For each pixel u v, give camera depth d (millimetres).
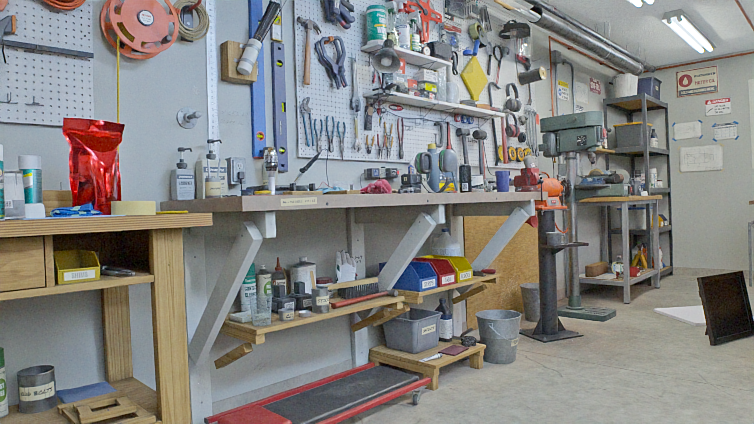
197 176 2046
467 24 3490
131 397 1625
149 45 1919
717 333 2934
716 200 5245
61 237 1679
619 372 2546
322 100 2549
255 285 2155
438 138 3223
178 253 1485
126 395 1545
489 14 3699
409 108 3028
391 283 2452
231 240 2199
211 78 2137
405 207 2419
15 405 1556
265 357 2307
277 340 2356
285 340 2388
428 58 2945
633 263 5127
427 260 2825
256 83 2274
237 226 1755
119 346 1805
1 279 1167
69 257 1469
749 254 4648
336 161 2640
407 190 2217
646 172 4945
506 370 2665
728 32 4443
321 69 2549
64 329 1722
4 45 1563
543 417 2061
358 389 2213
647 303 4146
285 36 2423
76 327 1750
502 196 2611
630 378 2452
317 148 2501
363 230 2768
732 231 5147
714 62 5211
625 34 4482
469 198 2397
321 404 2055
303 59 2468
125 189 1884
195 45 2094
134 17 1787
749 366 2510
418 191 2615
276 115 2348
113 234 1801
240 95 2244
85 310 1773
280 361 2364
